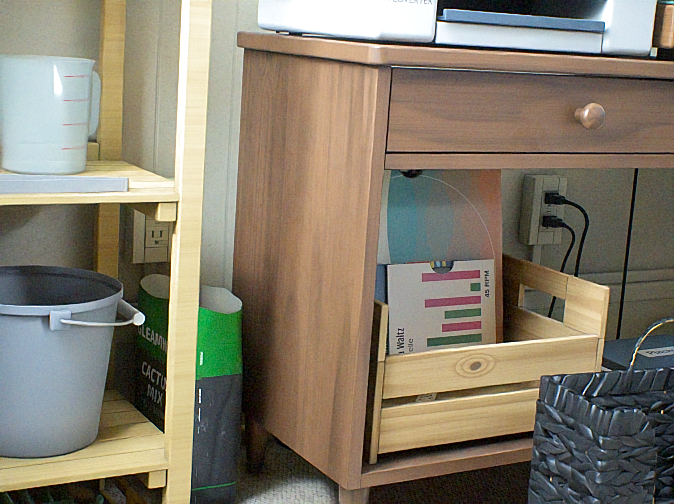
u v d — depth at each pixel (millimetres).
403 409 1421
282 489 1619
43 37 1522
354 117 1327
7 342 1305
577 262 1930
